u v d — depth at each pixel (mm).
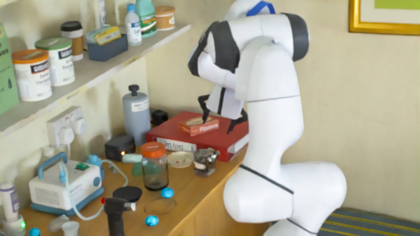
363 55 2461
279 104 1540
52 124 2358
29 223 2211
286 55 1559
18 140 2268
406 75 2424
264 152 1547
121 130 2764
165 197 2294
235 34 1613
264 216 1557
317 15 2479
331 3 2443
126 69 2742
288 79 1549
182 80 2805
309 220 1581
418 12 2327
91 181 2282
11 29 2182
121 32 2581
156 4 2732
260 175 1540
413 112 2460
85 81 2147
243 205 1541
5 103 1961
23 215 2256
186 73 2786
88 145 2591
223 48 1608
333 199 1577
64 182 2215
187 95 2820
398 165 2552
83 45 2466
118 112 2731
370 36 2427
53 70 2105
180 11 2699
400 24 2357
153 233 2117
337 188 1573
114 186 2389
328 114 2594
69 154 2422
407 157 2527
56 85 2123
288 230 1620
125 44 2378
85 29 2492
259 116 1553
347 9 2427
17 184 2290
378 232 2529
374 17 2391
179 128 2637
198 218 2300
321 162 1603
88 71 2225
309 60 2550
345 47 2477
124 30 2601
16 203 2117
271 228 1661
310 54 2540
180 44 2750
